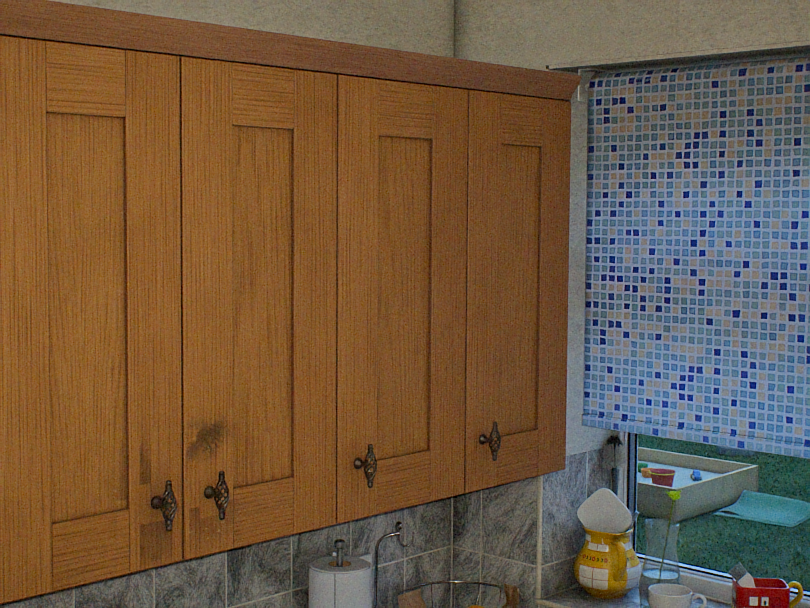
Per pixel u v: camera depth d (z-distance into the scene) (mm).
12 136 1570
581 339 2586
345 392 2013
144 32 1691
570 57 2423
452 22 2609
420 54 2067
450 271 2181
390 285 2085
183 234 1768
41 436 1622
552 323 2402
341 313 1998
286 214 1913
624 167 2397
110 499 1711
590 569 2520
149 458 1746
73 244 1649
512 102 2280
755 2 2152
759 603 2342
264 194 1879
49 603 1985
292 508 1944
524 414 2365
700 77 2276
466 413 2233
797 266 2164
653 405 2377
